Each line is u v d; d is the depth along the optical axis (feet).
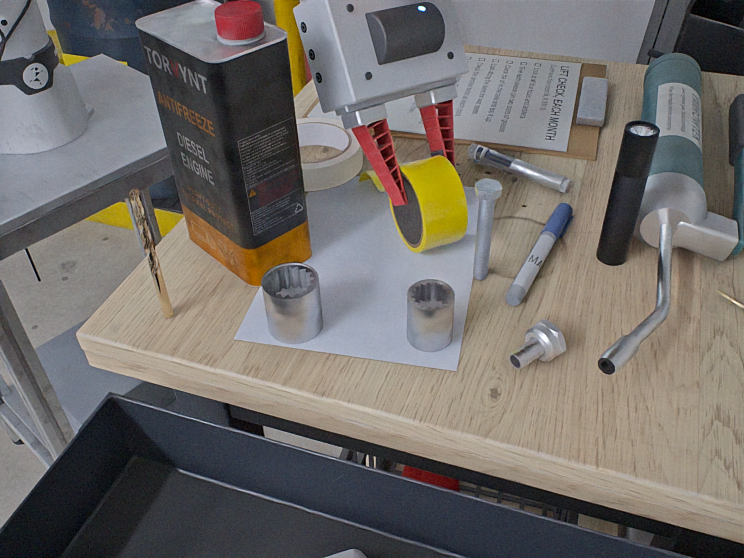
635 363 1.683
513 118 2.562
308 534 1.614
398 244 2.045
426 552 1.574
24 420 4.743
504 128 2.509
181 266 1.998
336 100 1.811
